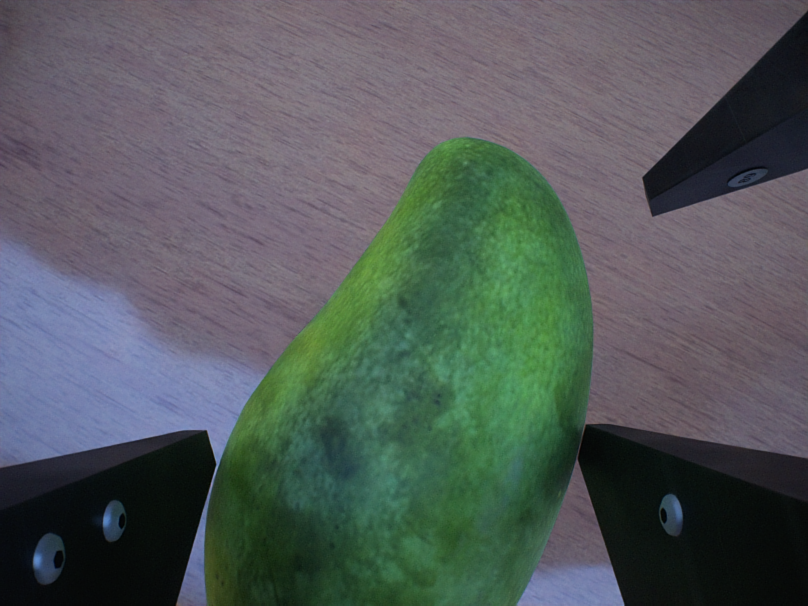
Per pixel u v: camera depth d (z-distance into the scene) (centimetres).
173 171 22.5
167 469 10.4
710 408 21.7
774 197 25.4
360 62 25.2
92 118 22.9
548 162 24.6
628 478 10.4
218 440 19.4
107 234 21.4
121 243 21.3
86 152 22.4
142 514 9.3
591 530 19.7
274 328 20.9
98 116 23.0
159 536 9.9
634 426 21.1
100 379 19.6
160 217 21.8
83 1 24.9
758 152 10.1
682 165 10.8
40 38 24.0
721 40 28.4
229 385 20.0
